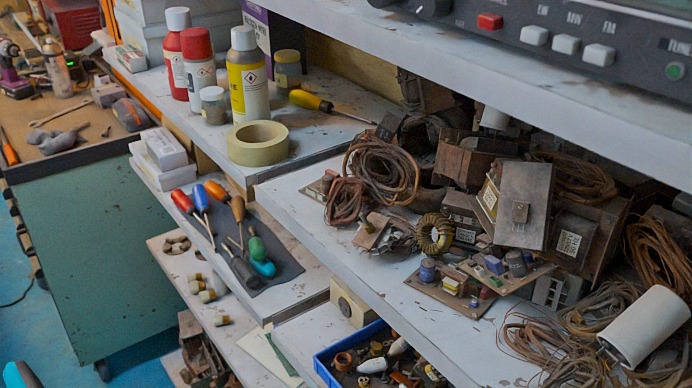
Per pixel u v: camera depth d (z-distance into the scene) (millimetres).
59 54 1962
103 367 2096
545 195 583
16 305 2513
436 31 495
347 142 1003
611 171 661
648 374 515
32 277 2483
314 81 1239
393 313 652
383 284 689
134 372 2197
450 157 731
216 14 1349
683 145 318
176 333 2364
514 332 620
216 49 1393
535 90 389
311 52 1367
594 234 586
